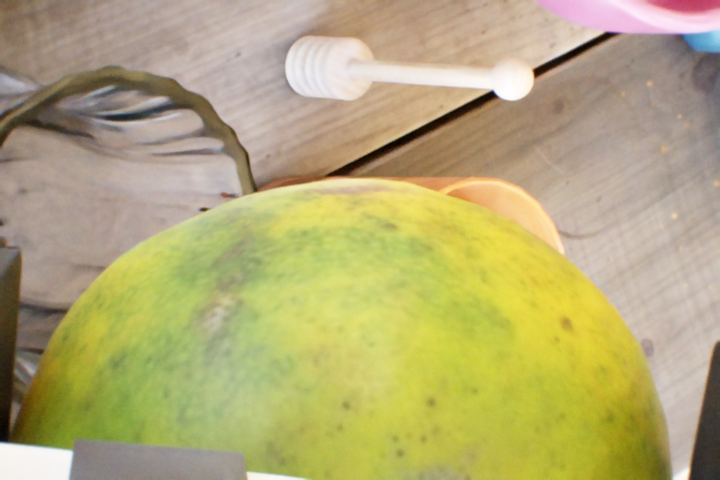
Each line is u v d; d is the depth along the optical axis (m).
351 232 0.192
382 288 0.185
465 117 0.641
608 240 0.690
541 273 0.197
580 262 0.683
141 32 0.556
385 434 0.177
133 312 0.189
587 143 0.678
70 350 0.193
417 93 0.625
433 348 0.181
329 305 0.183
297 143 0.597
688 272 0.720
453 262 0.190
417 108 0.626
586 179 0.680
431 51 0.627
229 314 0.184
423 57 0.625
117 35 0.551
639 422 0.194
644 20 0.515
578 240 0.681
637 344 0.205
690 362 0.727
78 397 0.187
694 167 0.715
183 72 0.567
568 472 0.183
